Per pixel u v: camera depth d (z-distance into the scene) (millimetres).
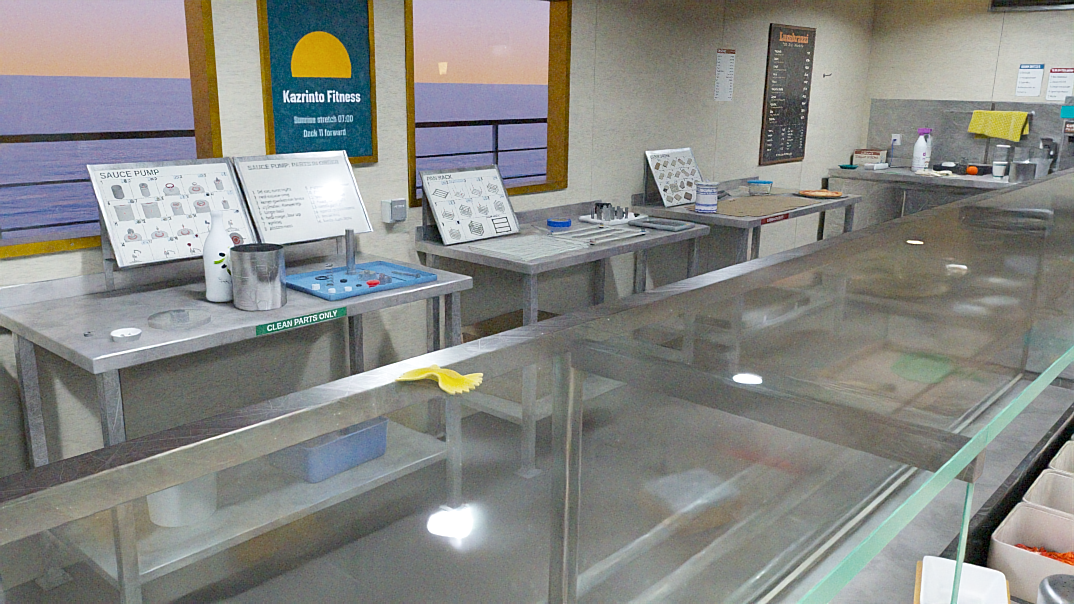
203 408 3047
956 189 5901
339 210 3166
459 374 530
